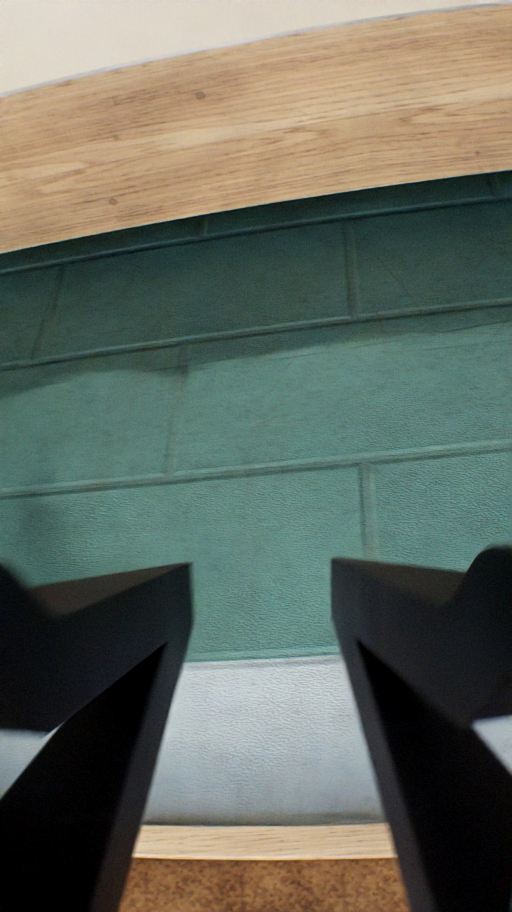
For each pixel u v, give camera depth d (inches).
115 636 3.16
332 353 33.33
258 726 23.92
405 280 35.32
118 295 38.95
